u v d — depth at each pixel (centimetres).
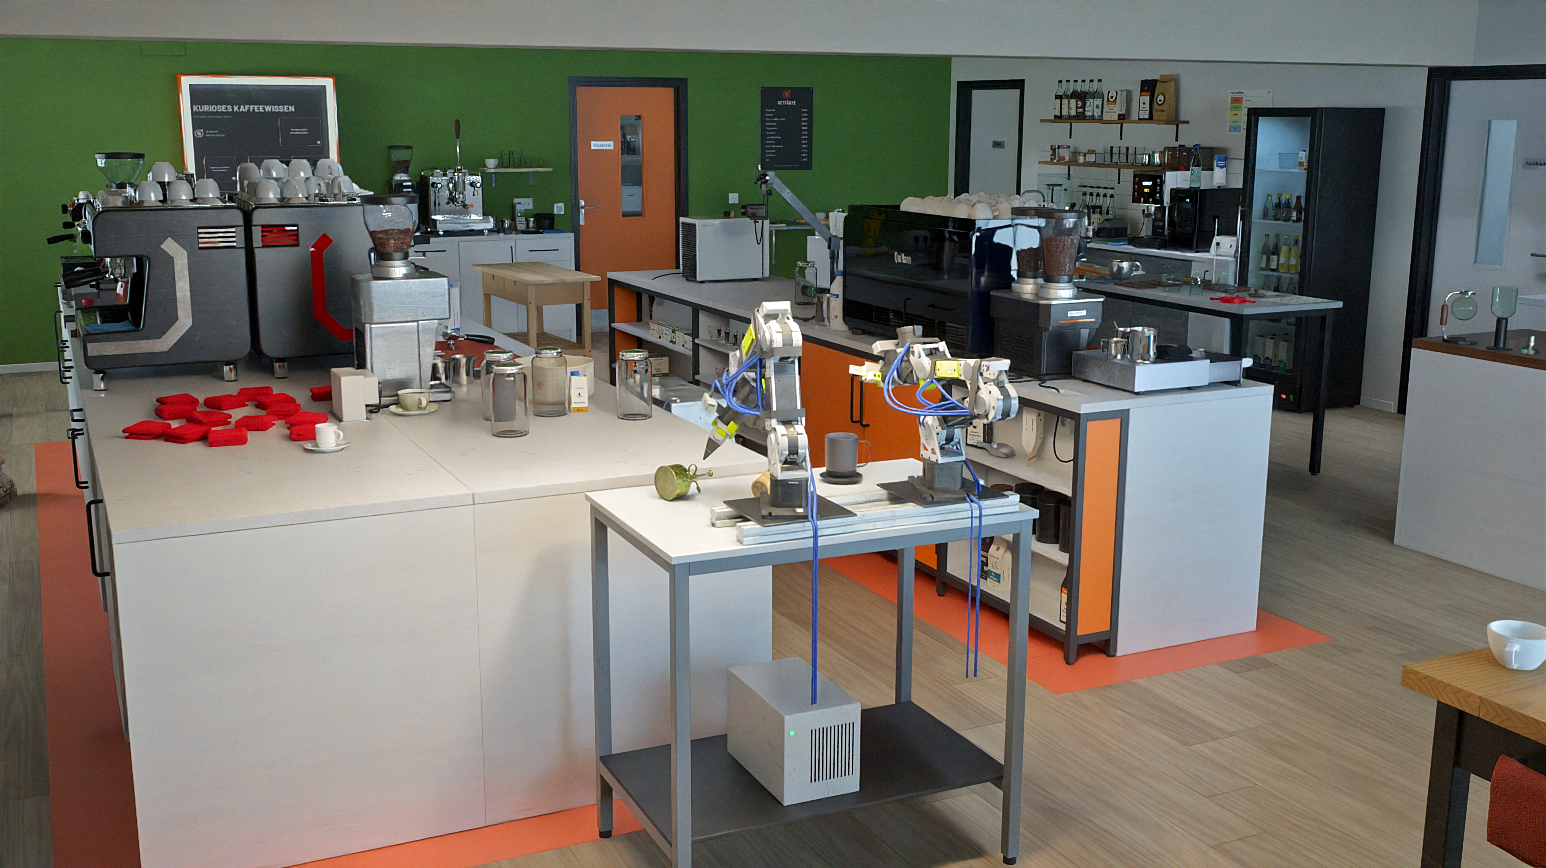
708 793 362.5
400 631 374.5
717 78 1260.0
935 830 393.4
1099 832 392.6
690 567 322.8
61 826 394.1
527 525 383.9
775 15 676.2
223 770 361.8
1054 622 523.5
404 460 410.2
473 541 378.5
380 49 1137.9
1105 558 509.6
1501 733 237.6
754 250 839.7
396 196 474.2
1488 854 381.5
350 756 374.9
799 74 1291.8
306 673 366.2
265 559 356.8
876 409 613.9
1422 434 637.1
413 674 378.1
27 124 1044.9
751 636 418.9
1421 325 926.3
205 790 360.8
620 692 404.4
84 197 756.7
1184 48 778.2
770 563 330.8
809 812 352.9
